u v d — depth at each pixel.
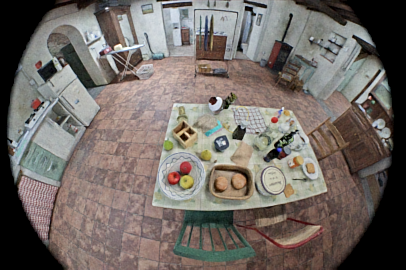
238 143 0.761
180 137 0.725
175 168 0.641
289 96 2.436
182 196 0.524
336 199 0.979
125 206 1.074
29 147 0.598
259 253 0.790
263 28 2.678
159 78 2.750
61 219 0.757
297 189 0.553
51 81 0.869
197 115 0.913
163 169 0.600
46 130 0.892
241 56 3.969
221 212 0.749
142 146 1.572
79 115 1.517
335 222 0.782
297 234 0.435
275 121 0.836
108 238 0.812
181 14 3.775
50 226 0.609
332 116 2.098
